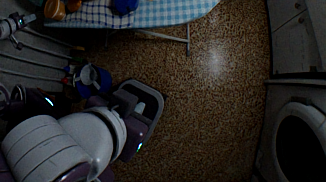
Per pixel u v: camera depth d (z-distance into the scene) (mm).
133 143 118
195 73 808
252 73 372
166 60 1036
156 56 1116
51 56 1650
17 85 501
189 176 383
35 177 56
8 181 53
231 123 363
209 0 352
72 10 773
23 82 1349
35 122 97
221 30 741
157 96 803
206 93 670
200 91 717
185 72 876
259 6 448
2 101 380
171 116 806
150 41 1209
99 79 1432
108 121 130
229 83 536
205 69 754
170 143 693
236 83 480
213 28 806
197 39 892
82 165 69
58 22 900
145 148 813
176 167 526
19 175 59
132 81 986
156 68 1074
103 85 1175
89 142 101
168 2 472
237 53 560
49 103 402
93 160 86
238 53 552
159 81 1009
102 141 101
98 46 1613
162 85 976
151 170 658
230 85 522
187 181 363
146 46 1220
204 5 362
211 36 801
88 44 1725
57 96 1553
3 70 1048
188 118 693
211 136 456
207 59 769
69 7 785
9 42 1300
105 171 213
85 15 760
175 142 667
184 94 809
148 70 1120
